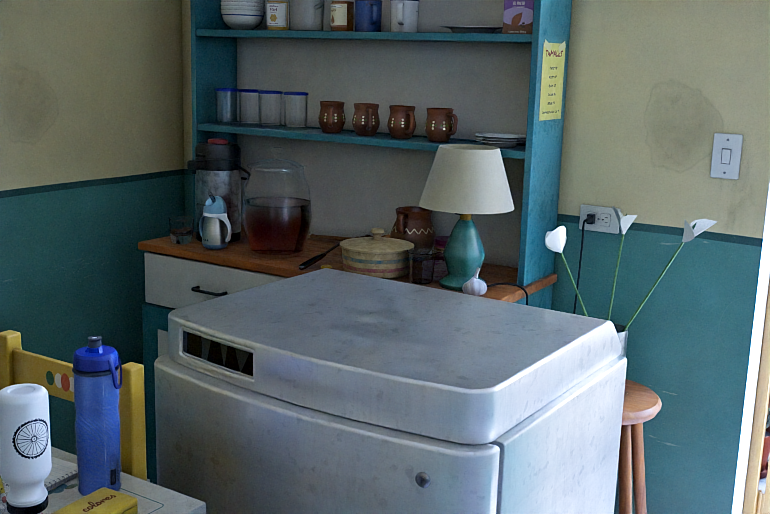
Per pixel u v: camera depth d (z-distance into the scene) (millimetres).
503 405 1500
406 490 1498
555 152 2580
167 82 3289
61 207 2976
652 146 2493
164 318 2934
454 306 1943
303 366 1597
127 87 3139
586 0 2526
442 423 1484
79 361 1475
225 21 2956
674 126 2454
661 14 2427
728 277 2441
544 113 2475
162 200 3345
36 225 2905
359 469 1533
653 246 2534
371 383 1530
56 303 3010
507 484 1521
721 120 2389
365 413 1546
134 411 1648
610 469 1954
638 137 2509
